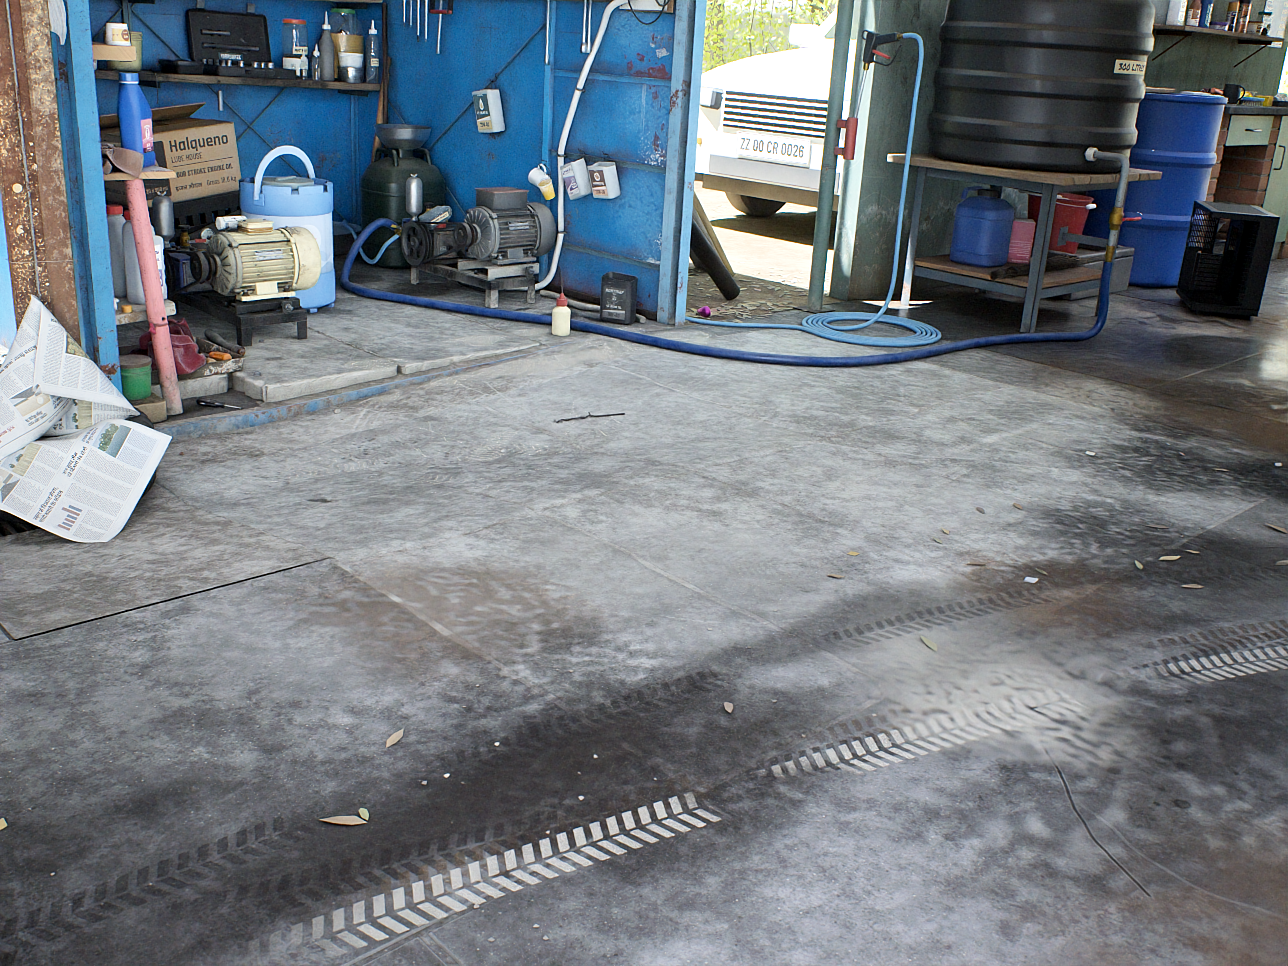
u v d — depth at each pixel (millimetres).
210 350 3728
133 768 1684
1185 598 2429
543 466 3081
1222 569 2582
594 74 4549
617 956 1394
